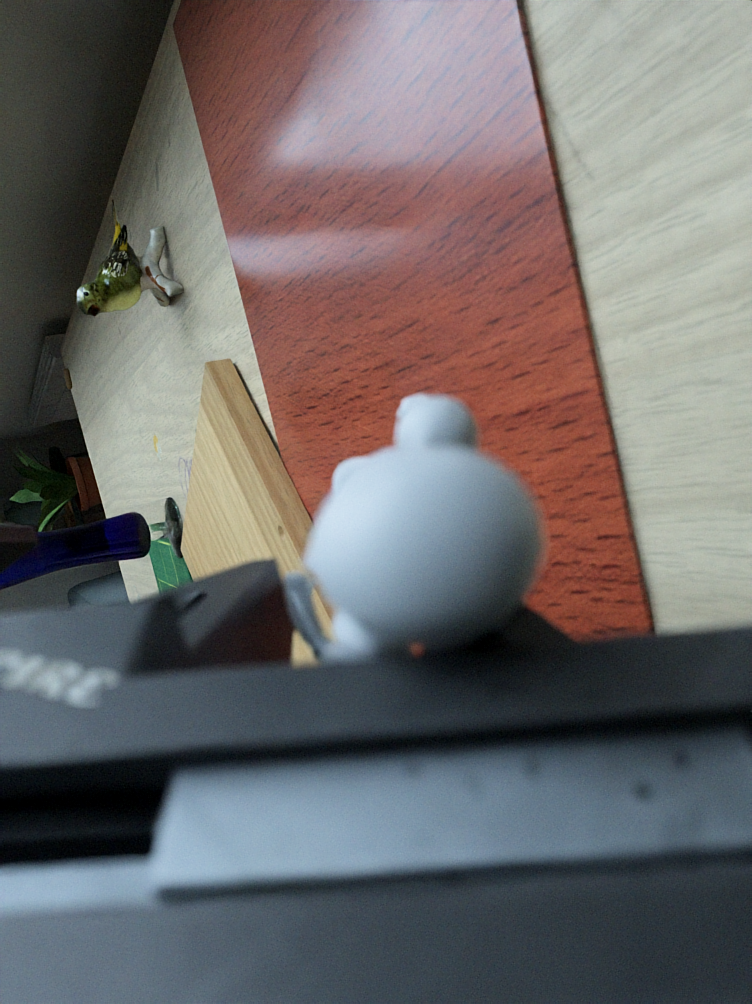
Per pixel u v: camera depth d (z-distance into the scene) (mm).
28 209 735
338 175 266
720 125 144
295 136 286
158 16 491
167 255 479
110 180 715
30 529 149
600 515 195
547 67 177
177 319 496
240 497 416
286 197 306
